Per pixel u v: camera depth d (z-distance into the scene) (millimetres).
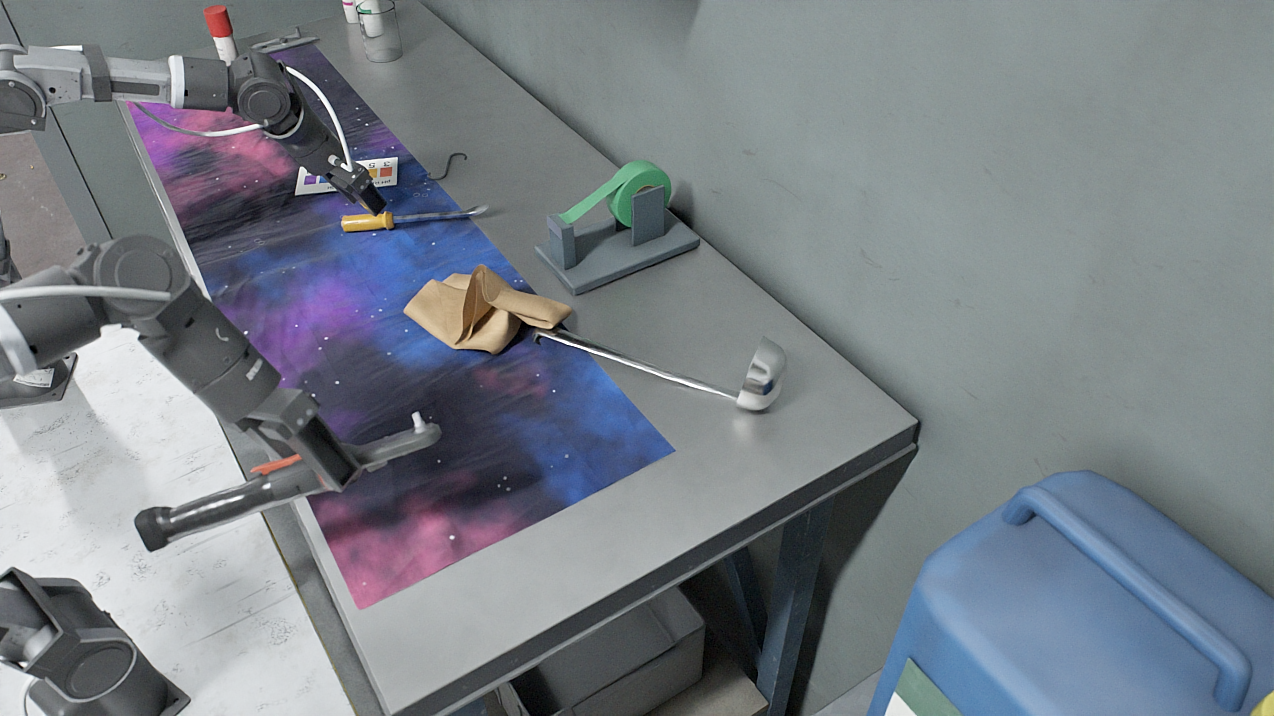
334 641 1777
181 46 1779
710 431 997
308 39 1744
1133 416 776
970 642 670
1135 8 640
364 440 989
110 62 968
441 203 1328
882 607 1251
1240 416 689
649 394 1040
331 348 1098
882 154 919
